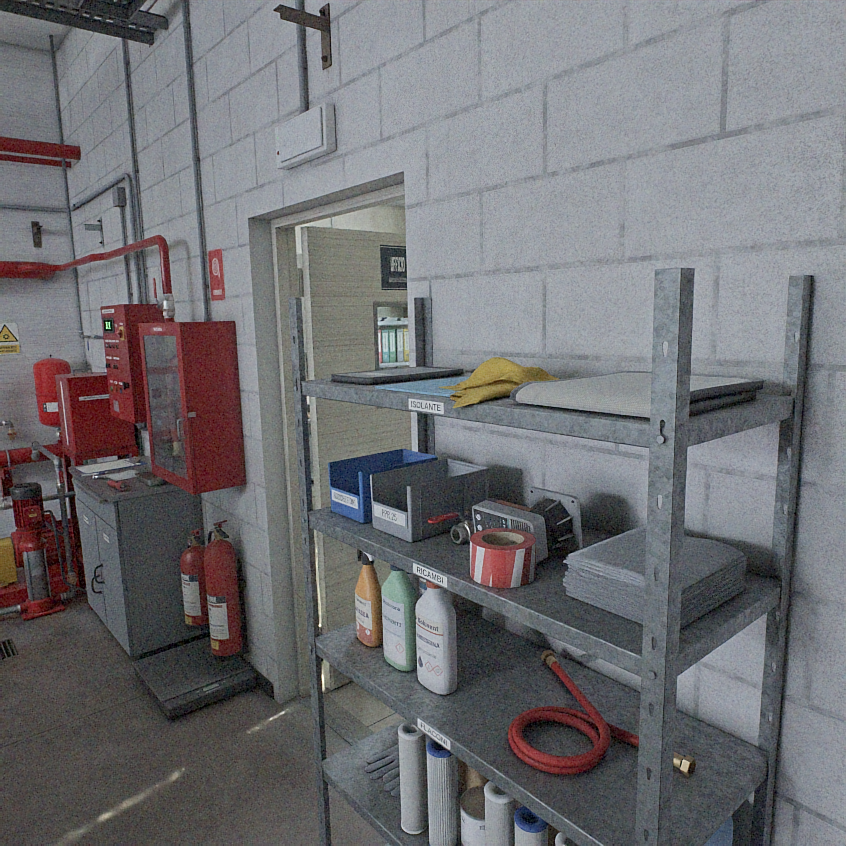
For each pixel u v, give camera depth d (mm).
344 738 2646
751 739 1230
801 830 1176
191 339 2655
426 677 1434
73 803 2317
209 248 2884
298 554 2843
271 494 2765
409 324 1869
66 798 2343
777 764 1197
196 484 2735
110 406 3737
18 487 3725
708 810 1067
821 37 1003
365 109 1905
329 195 2140
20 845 2130
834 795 1125
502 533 1234
